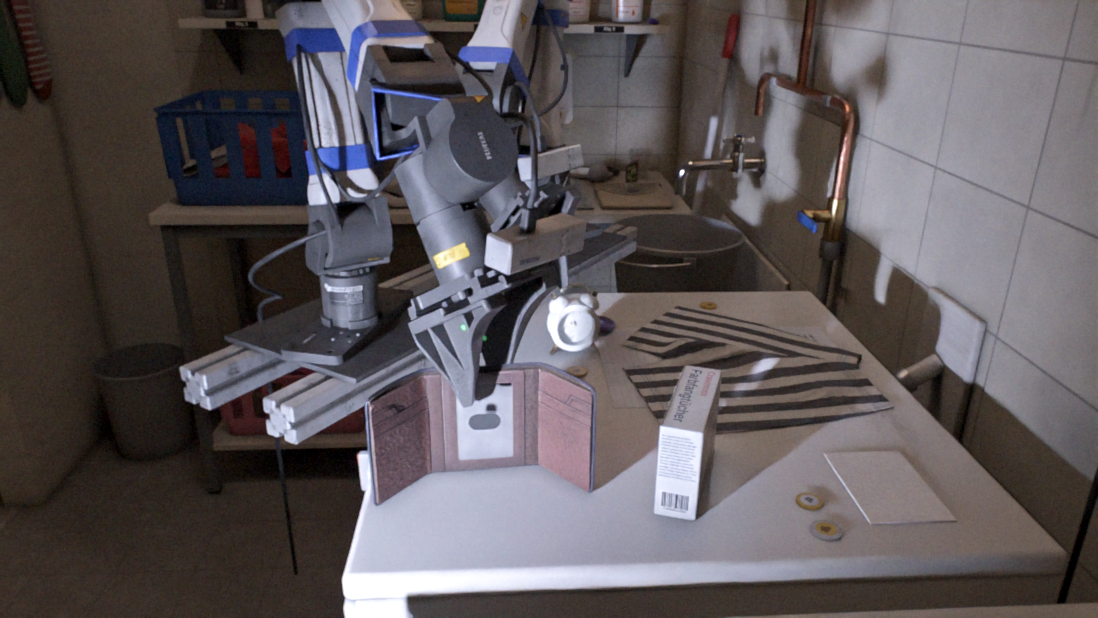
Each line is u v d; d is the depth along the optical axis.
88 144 2.491
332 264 0.848
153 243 2.625
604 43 2.476
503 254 0.587
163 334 2.748
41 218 2.365
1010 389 0.896
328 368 0.828
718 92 1.963
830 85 1.380
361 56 0.666
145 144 2.503
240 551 2.168
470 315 0.649
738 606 0.646
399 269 2.711
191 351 2.225
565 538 0.656
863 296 1.263
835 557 0.641
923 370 1.013
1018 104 0.876
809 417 0.841
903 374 1.017
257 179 2.123
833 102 1.292
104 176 2.532
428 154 0.617
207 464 2.365
